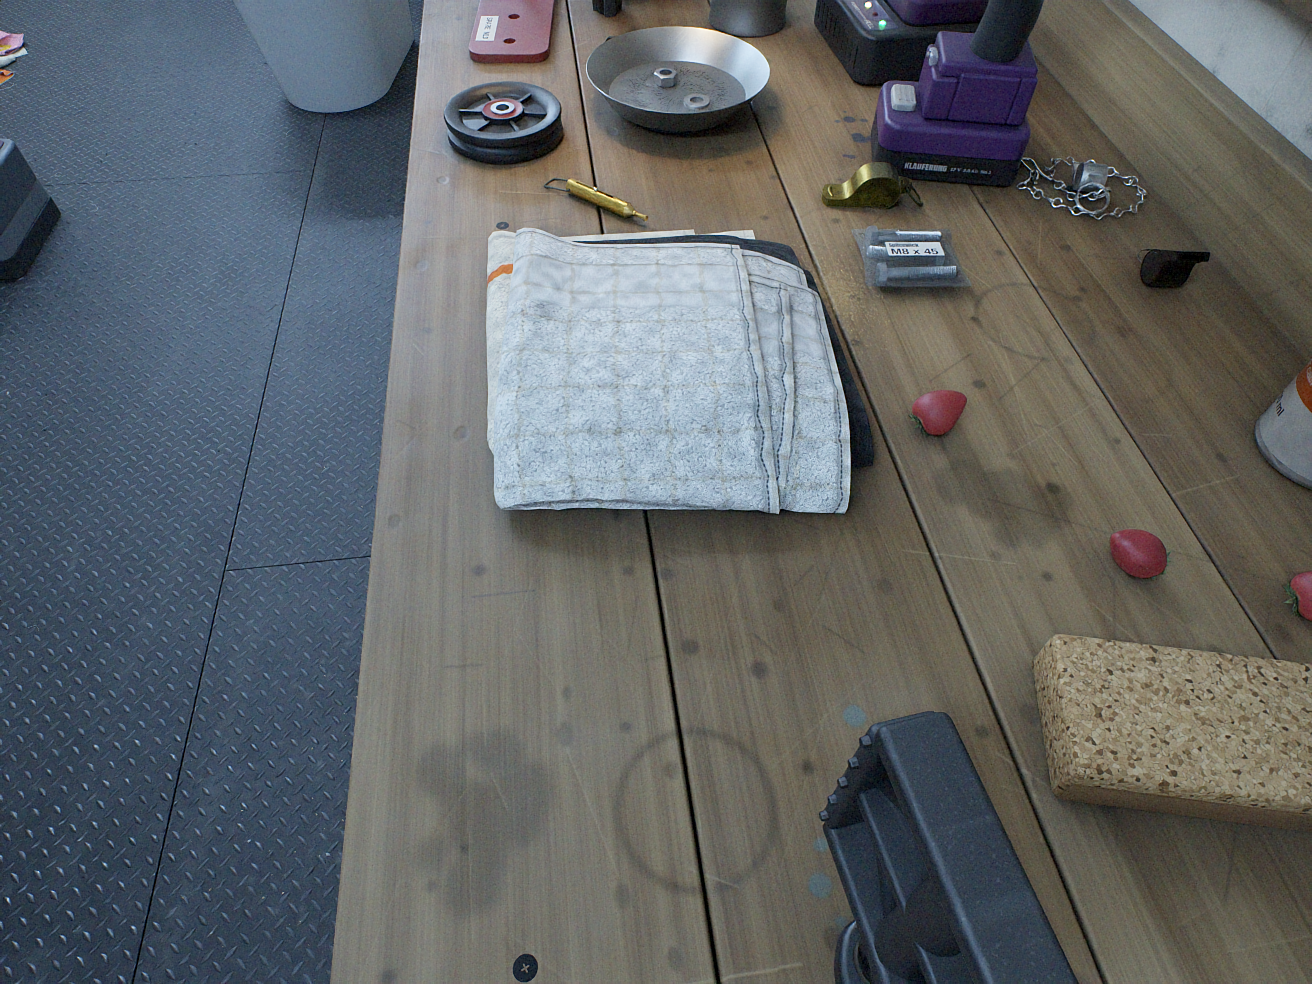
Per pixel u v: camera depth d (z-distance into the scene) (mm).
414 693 360
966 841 205
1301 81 518
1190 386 486
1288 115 530
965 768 217
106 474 1582
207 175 2218
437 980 294
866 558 408
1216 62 582
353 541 1496
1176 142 592
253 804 1208
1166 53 598
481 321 512
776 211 590
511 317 444
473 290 530
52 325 1840
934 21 684
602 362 426
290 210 2125
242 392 1722
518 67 717
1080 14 682
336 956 298
